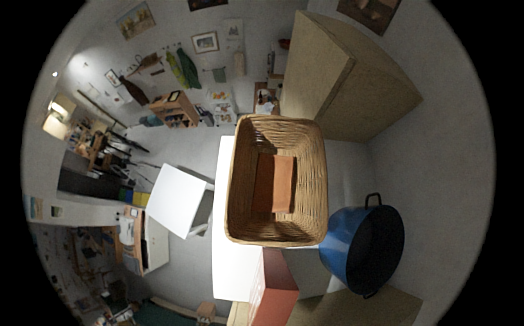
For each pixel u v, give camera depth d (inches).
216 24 35.77
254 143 15.59
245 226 11.47
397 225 8.79
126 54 33.77
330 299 9.72
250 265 12.44
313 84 12.93
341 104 10.79
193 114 94.07
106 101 59.41
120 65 38.12
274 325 4.56
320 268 12.10
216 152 95.14
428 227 5.42
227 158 16.38
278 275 7.30
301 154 14.81
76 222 17.48
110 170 68.72
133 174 88.82
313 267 12.20
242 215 12.79
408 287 4.48
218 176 15.65
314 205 10.78
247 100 89.03
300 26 13.13
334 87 9.04
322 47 9.11
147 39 32.06
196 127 102.38
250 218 13.95
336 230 10.82
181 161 92.84
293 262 12.51
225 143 17.04
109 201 51.77
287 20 34.46
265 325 4.57
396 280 6.85
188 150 95.72
